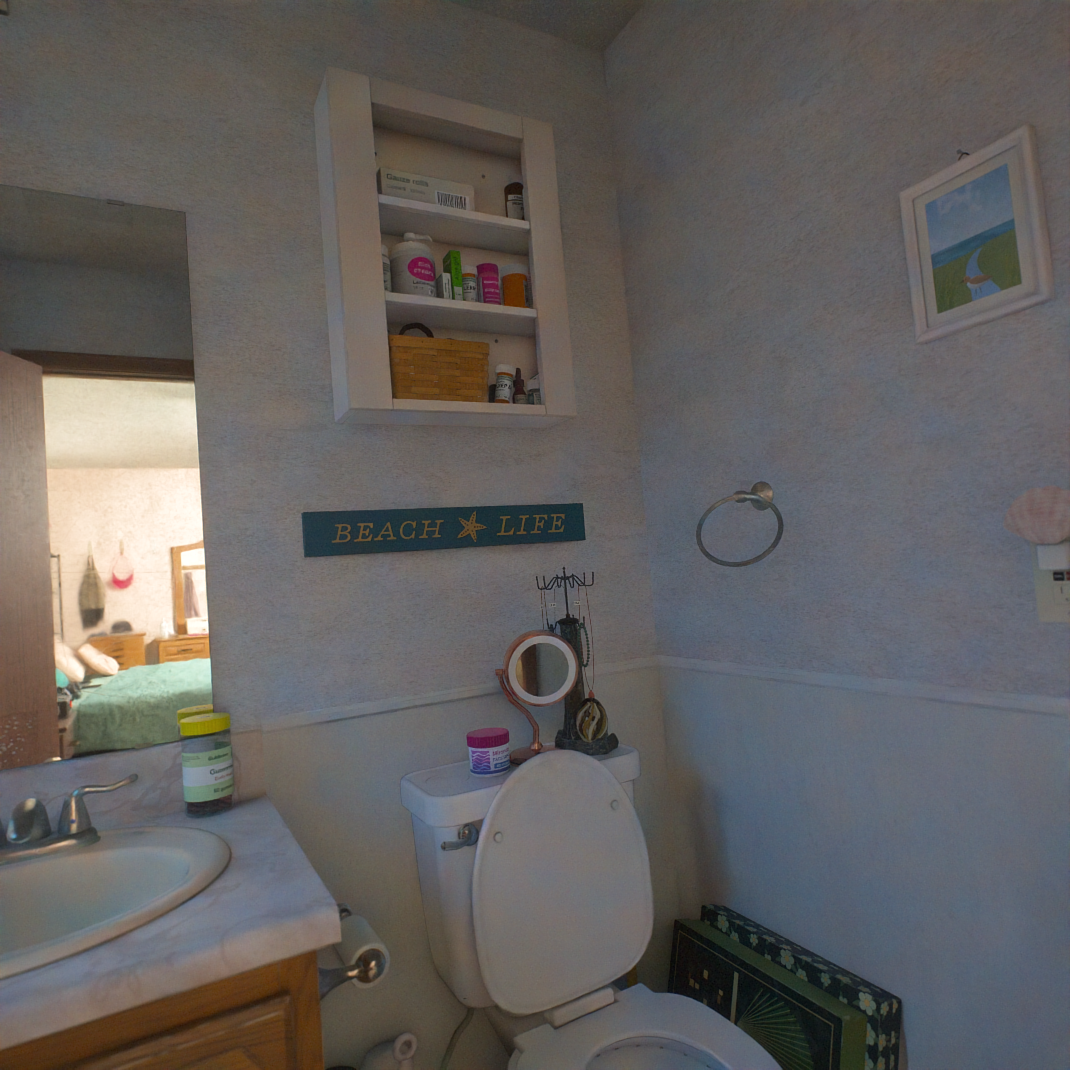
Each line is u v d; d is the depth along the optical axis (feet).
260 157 4.561
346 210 4.358
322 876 4.374
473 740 4.445
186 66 4.396
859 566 4.064
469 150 5.258
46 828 3.431
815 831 4.422
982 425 3.439
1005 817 3.429
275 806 4.282
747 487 4.783
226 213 4.434
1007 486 3.353
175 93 4.353
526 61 5.591
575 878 4.264
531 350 5.365
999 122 3.310
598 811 4.411
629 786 4.671
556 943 4.140
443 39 5.259
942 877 3.719
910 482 3.773
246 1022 2.494
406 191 4.611
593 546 5.507
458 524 4.905
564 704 5.019
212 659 4.187
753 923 4.864
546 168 5.079
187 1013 2.468
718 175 4.884
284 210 4.605
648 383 5.650
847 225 4.031
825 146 4.132
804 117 4.250
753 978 4.335
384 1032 4.469
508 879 4.072
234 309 4.409
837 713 4.240
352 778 4.507
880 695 3.970
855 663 4.116
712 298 4.988
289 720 4.329
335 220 4.376
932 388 3.645
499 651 5.059
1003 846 3.444
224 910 2.681
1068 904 3.209
